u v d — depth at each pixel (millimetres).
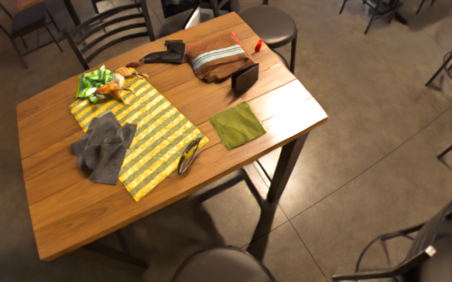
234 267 1023
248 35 1247
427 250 747
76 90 1124
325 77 2456
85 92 1075
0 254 1726
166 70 1158
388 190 1909
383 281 1594
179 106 1060
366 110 2267
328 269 1666
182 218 1876
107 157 924
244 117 1020
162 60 1174
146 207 869
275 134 987
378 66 2518
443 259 971
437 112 2236
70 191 899
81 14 3099
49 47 2830
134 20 2959
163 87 1110
